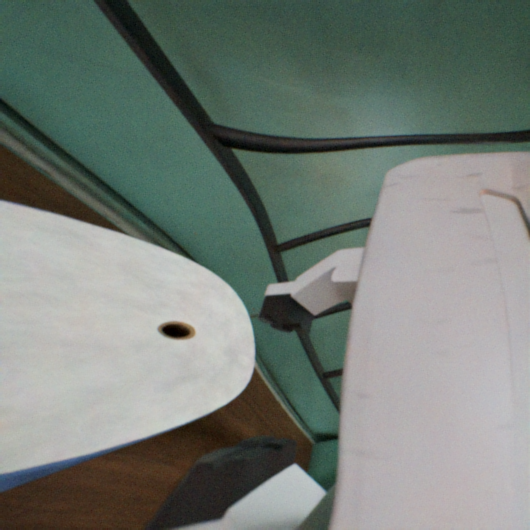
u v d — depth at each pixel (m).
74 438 0.072
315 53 0.244
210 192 0.262
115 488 0.201
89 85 0.229
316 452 0.478
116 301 0.085
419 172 0.069
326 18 0.241
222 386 0.107
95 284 0.083
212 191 0.262
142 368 0.084
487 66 0.295
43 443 0.070
